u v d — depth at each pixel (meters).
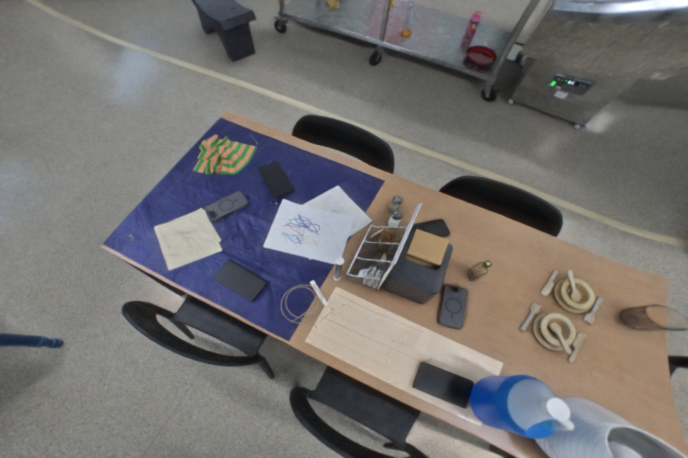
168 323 1.833
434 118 2.507
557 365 1.064
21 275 1.944
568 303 1.121
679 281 1.960
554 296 1.167
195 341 1.793
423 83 2.672
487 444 1.583
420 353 1.082
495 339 1.103
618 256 2.024
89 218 2.116
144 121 2.478
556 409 0.742
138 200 2.177
